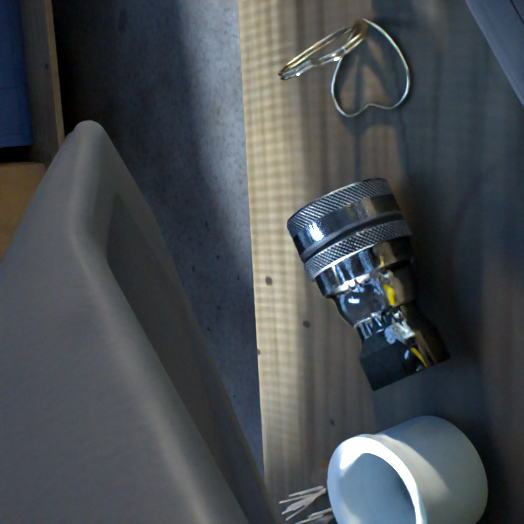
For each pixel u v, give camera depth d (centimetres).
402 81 42.3
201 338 8.3
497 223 39.5
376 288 40.2
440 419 43.7
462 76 39.6
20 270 5.8
